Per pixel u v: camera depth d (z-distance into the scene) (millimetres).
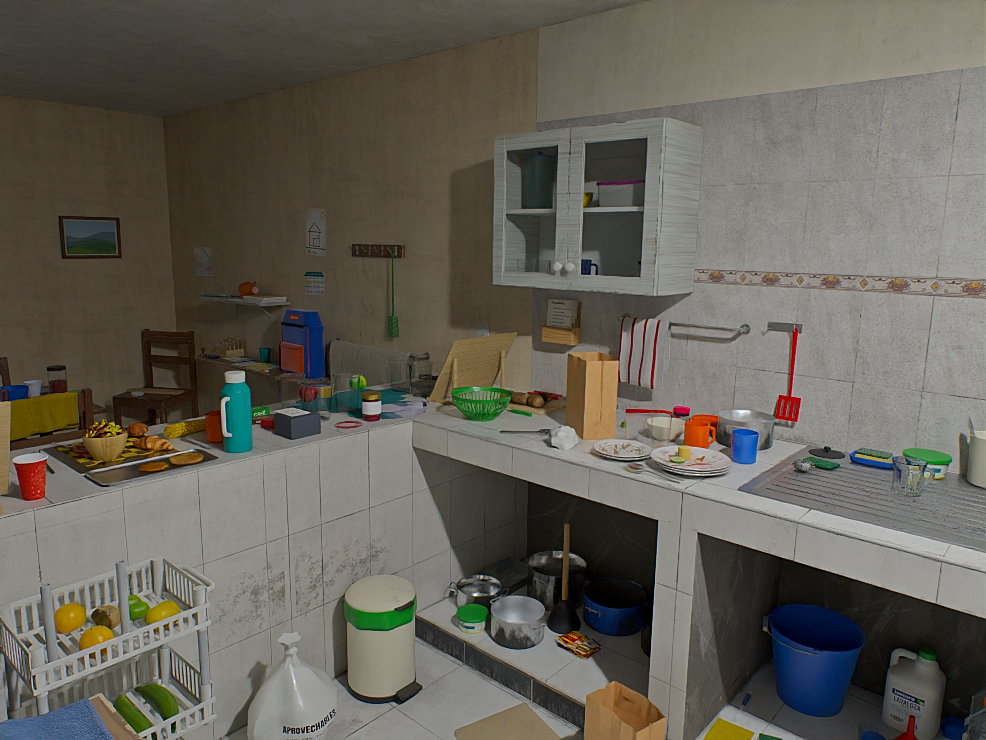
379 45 3309
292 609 2428
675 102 2627
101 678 1972
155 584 1961
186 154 5198
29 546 1794
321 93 4039
